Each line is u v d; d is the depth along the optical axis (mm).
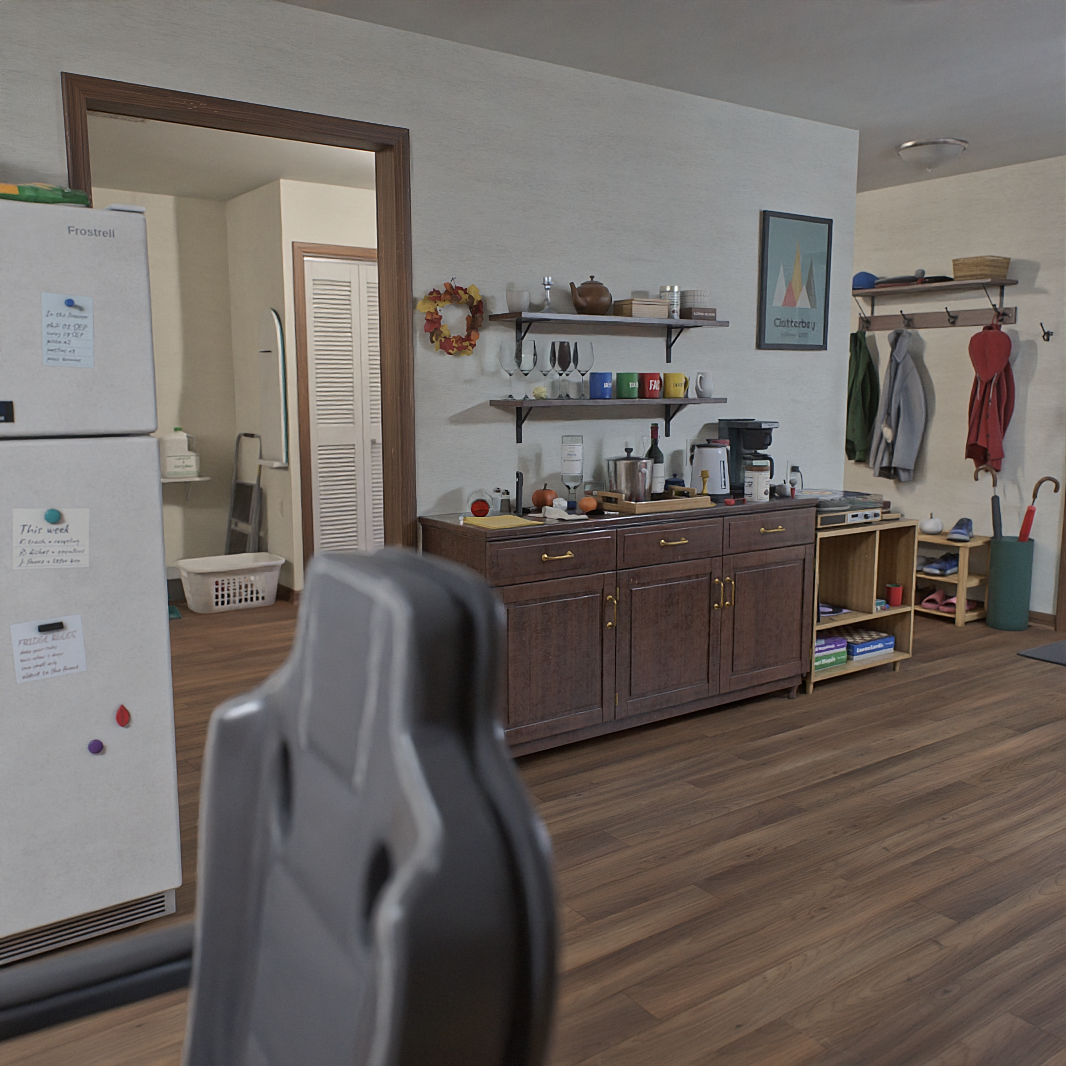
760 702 4226
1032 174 5355
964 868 2794
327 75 3199
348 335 6141
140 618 2334
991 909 2579
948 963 2341
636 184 3960
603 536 3499
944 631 5426
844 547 4562
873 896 2641
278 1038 917
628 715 3665
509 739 3366
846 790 3320
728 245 4281
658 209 4038
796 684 4241
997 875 2756
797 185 4480
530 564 3329
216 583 5981
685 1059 2009
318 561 932
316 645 904
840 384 4805
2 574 2159
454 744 763
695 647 3826
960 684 4480
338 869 831
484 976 668
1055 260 5294
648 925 2498
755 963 2337
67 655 2252
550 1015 689
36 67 2738
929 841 2956
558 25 3284
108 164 5399
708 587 3837
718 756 3618
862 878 2735
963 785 3364
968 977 2287
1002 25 3307
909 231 5960
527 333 3746
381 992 652
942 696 4310
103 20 2818
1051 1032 2098
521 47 3498
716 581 3842
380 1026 651
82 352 2198
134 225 2230
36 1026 1029
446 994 654
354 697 819
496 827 727
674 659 3769
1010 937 2451
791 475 4669
